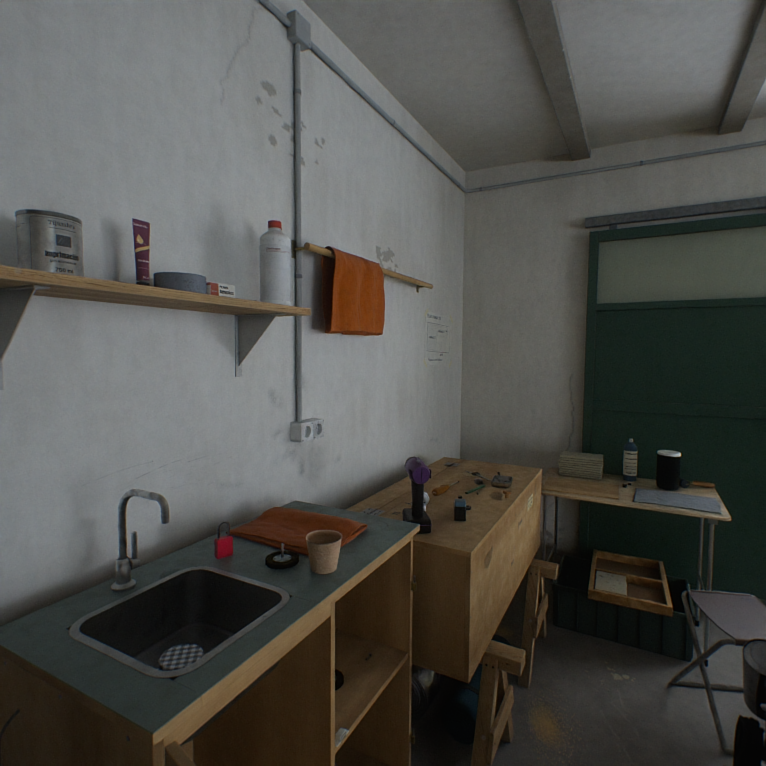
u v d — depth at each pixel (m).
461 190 3.047
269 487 1.543
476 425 3.157
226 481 1.380
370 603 1.377
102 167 1.034
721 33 1.760
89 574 1.042
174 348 1.209
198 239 1.262
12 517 0.909
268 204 1.491
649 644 2.202
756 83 1.994
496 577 1.587
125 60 1.072
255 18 1.416
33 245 0.812
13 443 0.906
